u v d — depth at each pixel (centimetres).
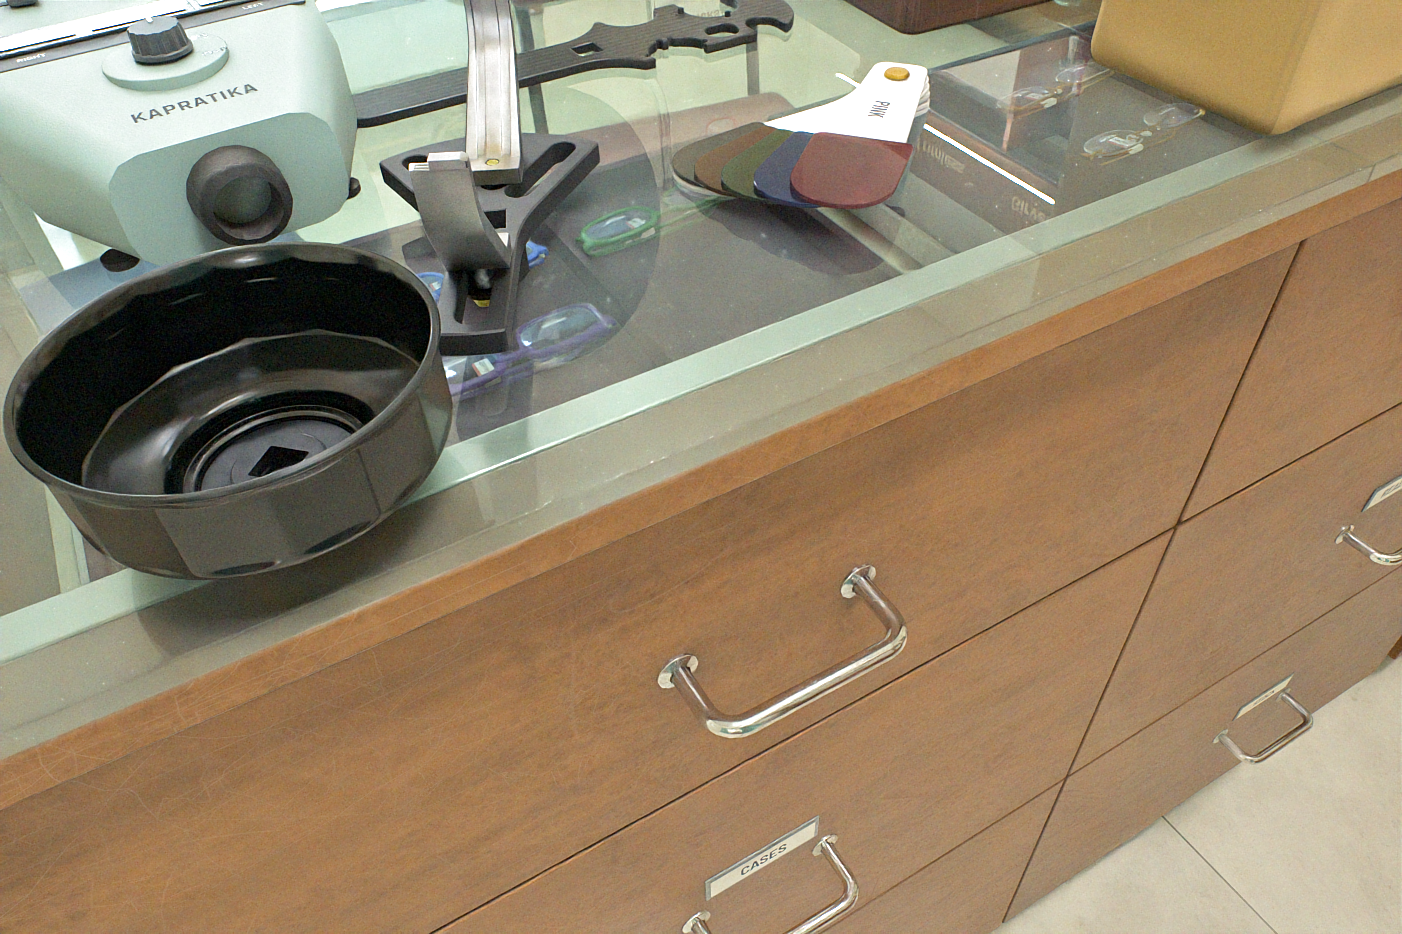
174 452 29.5
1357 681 118.1
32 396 26.5
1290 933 106.9
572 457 32.6
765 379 35.1
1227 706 93.1
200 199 35.2
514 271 34.6
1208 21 44.7
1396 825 115.0
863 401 34.4
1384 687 127.8
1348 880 110.7
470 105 38.7
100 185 34.9
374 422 24.8
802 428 33.6
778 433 33.2
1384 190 44.4
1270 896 109.7
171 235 36.7
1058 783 80.2
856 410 34.5
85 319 28.5
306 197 38.7
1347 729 123.8
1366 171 44.0
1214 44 44.9
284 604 28.6
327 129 37.7
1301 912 108.4
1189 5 45.2
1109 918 108.6
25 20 41.6
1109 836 100.9
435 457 27.8
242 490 23.3
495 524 30.6
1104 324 39.3
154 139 35.2
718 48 52.5
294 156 37.6
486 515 30.8
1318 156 45.1
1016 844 84.7
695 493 32.8
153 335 30.5
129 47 39.0
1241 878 111.2
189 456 30.0
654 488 31.6
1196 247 40.2
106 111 36.1
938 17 52.9
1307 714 99.5
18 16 41.9
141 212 35.7
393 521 30.8
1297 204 42.2
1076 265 39.5
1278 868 111.9
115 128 35.5
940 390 36.3
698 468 32.2
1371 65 45.3
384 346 32.0
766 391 34.6
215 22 40.8
